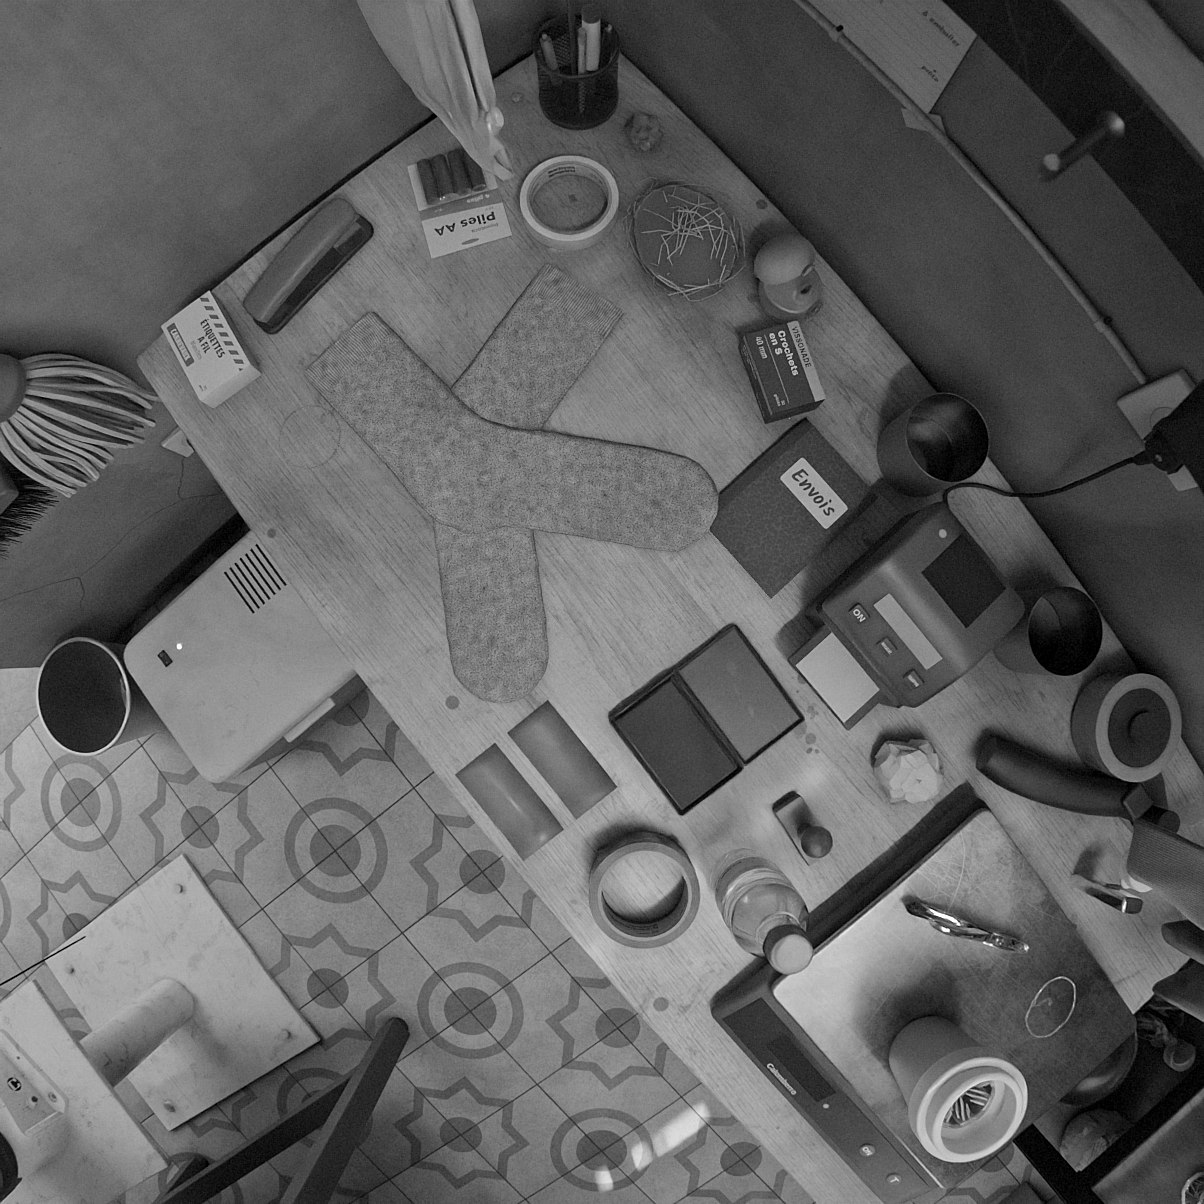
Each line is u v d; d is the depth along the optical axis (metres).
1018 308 0.625
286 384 0.829
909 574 0.698
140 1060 1.356
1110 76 0.181
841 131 0.654
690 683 0.811
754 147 0.791
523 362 0.819
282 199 0.912
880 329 0.827
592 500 0.813
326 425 0.827
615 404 0.826
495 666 0.807
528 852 0.799
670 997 0.800
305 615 1.305
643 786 0.810
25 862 1.623
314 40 0.720
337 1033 1.604
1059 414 0.673
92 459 0.905
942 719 0.810
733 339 0.828
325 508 0.824
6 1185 0.942
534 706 0.814
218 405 0.829
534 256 0.833
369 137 0.921
